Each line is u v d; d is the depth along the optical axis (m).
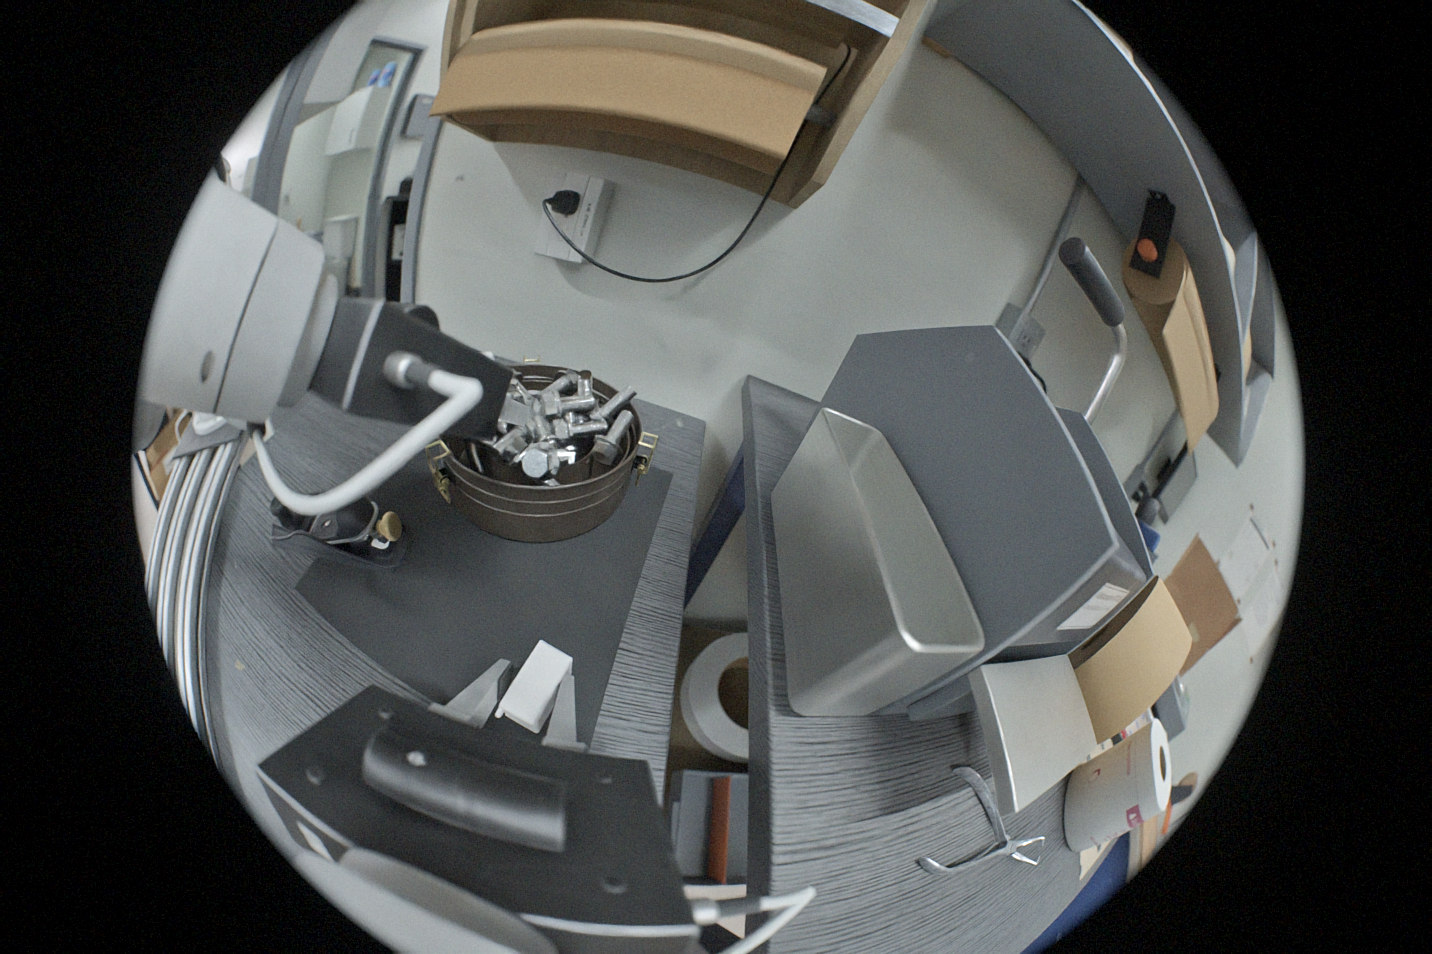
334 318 0.072
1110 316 0.139
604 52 0.161
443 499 0.284
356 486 0.065
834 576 0.163
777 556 0.237
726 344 0.517
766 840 0.106
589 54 0.160
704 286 0.466
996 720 0.098
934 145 0.305
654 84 0.188
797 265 0.442
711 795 0.567
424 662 0.173
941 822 0.112
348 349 0.070
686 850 0.443
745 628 1.004
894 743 0.159
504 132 0.298
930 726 0.173
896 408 0.249
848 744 0.155
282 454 0.199
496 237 0.409
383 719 0.068
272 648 0.090
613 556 0.320
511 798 0.058
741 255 0.438
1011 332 0.418
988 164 0.300
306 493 0.198
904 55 0.216
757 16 0.195
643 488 0.405
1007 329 0.426
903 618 0.170
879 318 0.477
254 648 0.074
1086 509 0.090
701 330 0.505
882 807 0.123
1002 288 0.417
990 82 0.201
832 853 0.098
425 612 0.201
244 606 0.084
